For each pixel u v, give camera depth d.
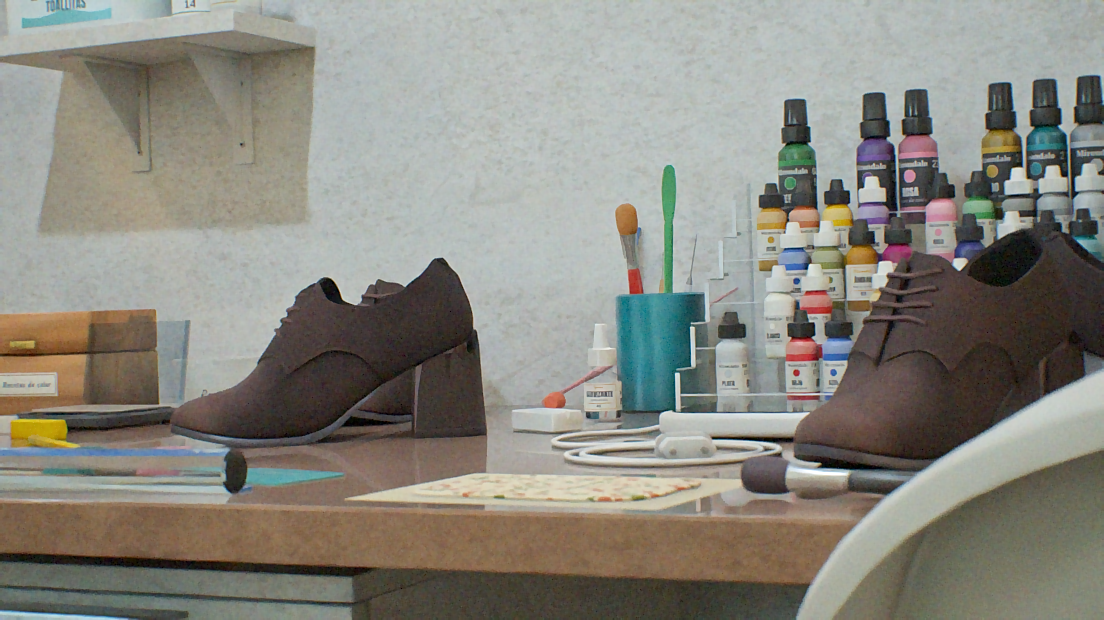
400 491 0.954
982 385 1.010
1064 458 0.537
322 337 1.299
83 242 1.917
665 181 1.514
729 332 1.376
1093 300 1.144
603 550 0.831
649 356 1.516
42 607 1.137
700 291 1.617
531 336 1.691
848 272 1.413
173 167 1.864
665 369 1.514
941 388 0.985
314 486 0.996
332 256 1.783
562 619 1.313
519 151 1.693
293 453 1.222
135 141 1.869
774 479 0.864
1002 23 1.498
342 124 1.775
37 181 1.942
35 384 1.705
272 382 1.290
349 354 1.303
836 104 1.560
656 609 1.478
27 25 1.788
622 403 1.538
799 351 1.350
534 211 1.687
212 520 0.925
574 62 1.666
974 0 1.507
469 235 1.717
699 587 1.624
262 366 1.301
